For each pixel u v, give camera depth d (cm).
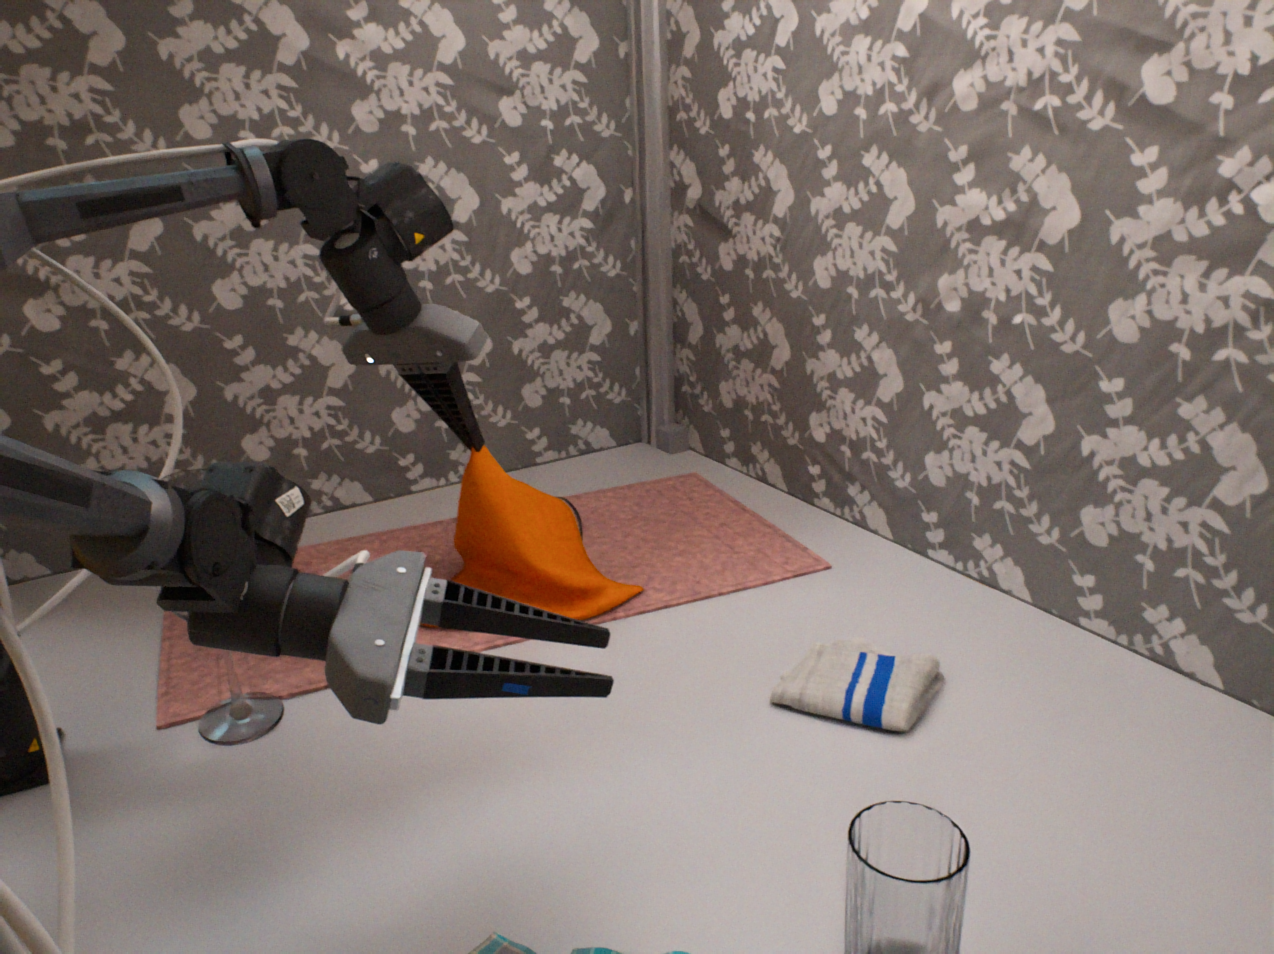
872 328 109.0
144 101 104.7
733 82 120.7
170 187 71.6
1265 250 72.3
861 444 114.7
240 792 74.9
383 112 117.9
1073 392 88.8
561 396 142.3
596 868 65.9
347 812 72.3
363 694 54.4
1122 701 82.0
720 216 128.8
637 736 79.9
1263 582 77.6
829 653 88.4
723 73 122.0
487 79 123.4
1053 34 83.0
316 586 59.1
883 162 102.4
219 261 113.1
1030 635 92.7
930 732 78.9
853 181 106.7
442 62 119.9
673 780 74.4
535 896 63.8
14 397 106.2
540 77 126.9
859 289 109.5
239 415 119.2
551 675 59.4
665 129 134.3
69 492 42.5
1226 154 73.2
